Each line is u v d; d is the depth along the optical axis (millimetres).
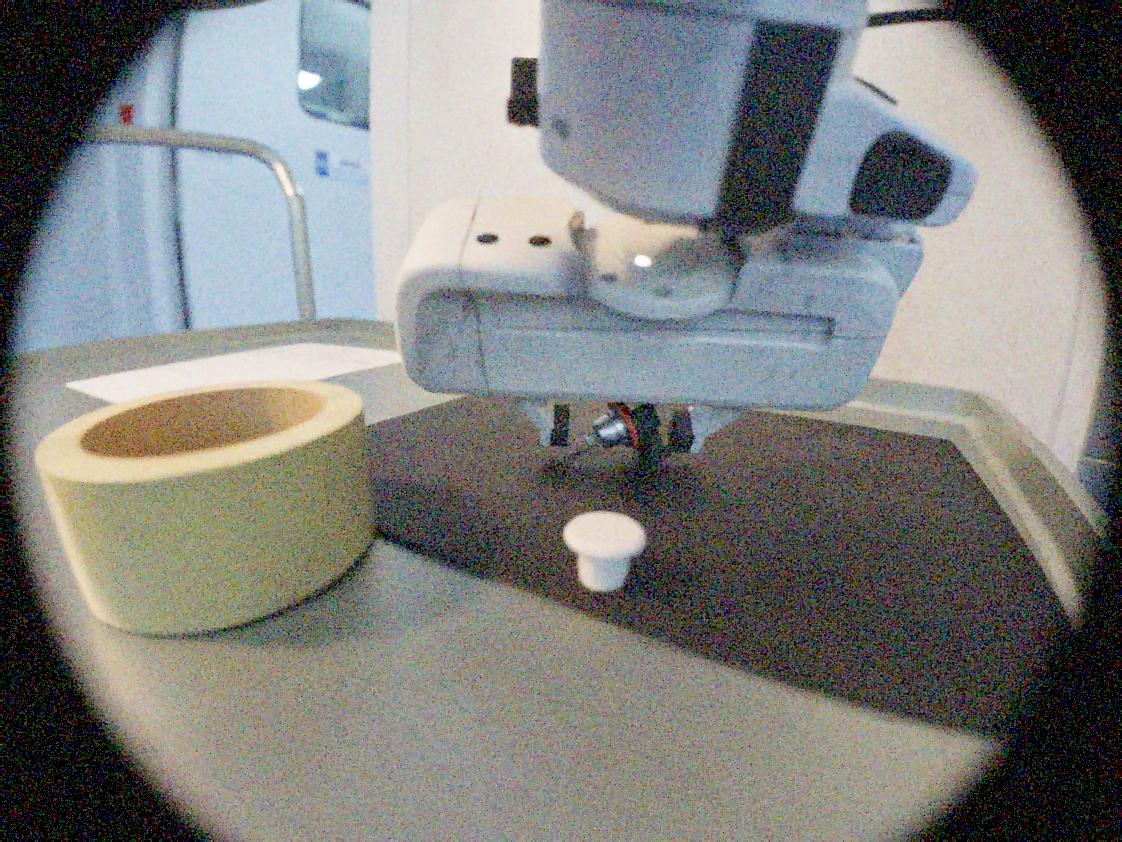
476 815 83
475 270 157
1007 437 263
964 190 124
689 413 254
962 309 371
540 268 156
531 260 158
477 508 200
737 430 317
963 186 123
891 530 189
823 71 95
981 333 367
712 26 92
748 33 92
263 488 125
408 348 190
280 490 129
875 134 114
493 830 81
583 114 117
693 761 96
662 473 242
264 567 129
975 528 189
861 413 380
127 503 107
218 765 86
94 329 1546
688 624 135
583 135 120
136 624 117
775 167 112
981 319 364
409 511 195
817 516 201
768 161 111
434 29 600
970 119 334
